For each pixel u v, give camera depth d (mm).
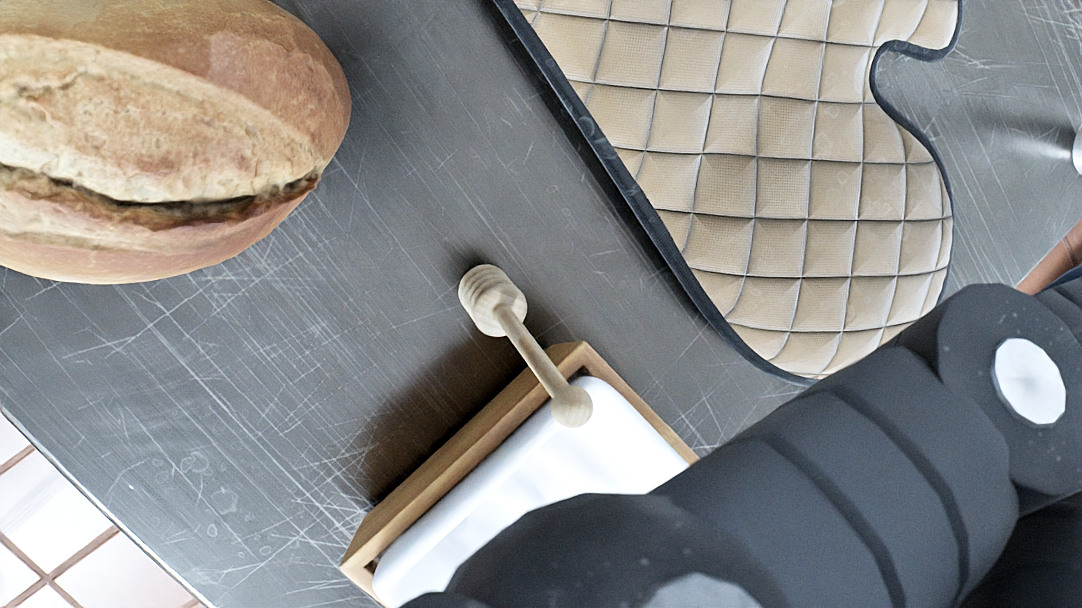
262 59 270
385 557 322
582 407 267
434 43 352
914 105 440
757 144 372
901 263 393
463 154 361
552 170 375
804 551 70
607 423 353
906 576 73
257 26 275
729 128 369
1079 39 479
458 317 366
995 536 82
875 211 387
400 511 328
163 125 247
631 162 357
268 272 337
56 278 258
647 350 399
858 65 384
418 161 354
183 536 332
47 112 232
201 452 333
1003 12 456
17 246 239
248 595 343
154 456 326
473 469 337
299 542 350
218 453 335
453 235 362
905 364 90
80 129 237
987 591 94
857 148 385
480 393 373
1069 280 120
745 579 65
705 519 71
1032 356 94
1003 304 98
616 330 393
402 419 361
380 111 347
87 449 316
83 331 313
